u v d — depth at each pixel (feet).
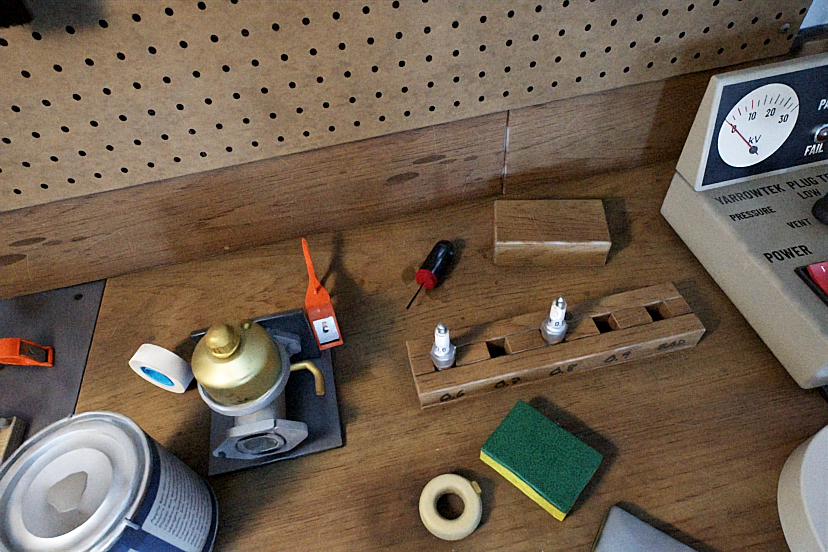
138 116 1.465
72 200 1.708
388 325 1.728
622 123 1.929
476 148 1.881
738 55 1.718
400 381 1.587
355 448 1.463
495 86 1.623
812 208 1.561
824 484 1.176
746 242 1.514
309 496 1.388
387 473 1.408
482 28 1.472
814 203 1.586
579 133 1.924
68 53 1.305
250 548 1.318
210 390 1.216
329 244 2.006
